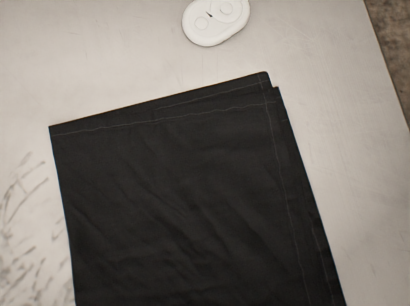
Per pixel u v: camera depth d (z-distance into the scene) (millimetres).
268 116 476
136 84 486
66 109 479
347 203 460
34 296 436
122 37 498
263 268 441
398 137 477
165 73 490
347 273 445
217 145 468
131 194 455
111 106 480
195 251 443
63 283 439
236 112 476
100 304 430
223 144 468
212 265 441
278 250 445
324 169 468
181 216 451
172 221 449
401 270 446
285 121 476
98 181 457
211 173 461
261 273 439
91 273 434
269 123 474
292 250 445
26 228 451
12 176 462
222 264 441
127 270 438
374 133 477
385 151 473
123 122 473
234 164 463
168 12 506
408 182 466
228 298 434
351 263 447
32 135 472
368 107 484
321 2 511
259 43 499
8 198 457
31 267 442
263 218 451
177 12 506
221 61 494
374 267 446
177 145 467
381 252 450
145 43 497
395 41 1442
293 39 501
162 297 433
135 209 451
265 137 470
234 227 449
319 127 478
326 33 503
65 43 496
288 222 451
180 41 498
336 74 492
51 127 469
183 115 475
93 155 463
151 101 481
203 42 489
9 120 475
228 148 467
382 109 483
